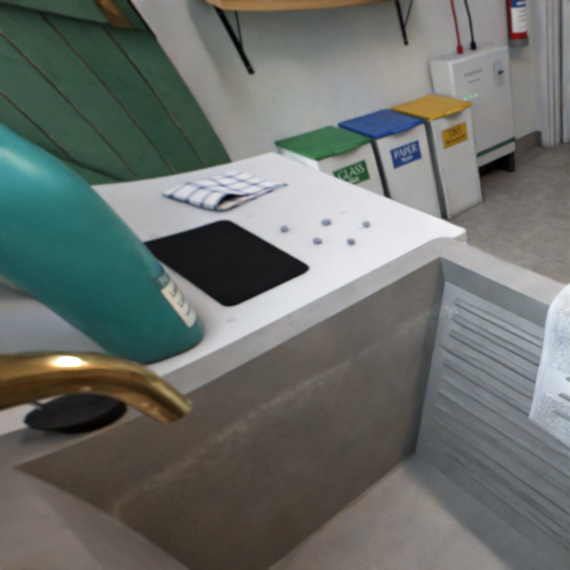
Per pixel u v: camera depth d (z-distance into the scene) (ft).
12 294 2.184
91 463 1.509
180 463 1.677
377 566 2.166
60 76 5.471
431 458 2.540
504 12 9.316
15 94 5.394
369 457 2.362
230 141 6.844
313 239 2.479
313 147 6.842
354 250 2.432
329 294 1.973
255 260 2.376
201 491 1.776
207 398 1.646
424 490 2.439
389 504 2.392
